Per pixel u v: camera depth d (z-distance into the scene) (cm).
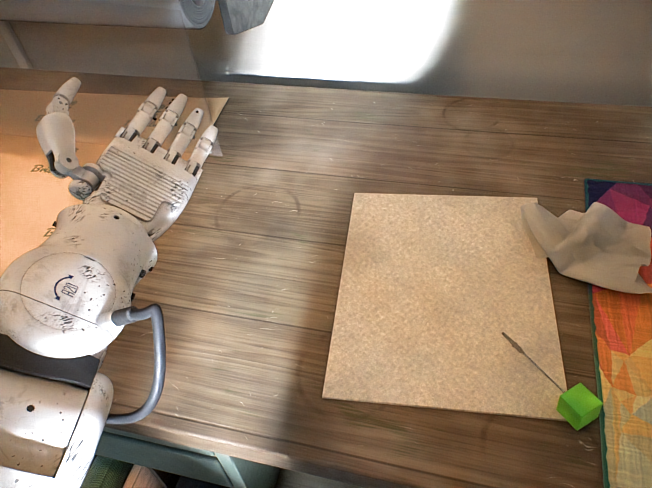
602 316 59.6
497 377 55.8
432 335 59.7
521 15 82.0
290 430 54.5
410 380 56.5
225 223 74.9
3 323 33.2
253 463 73.5
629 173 73.8
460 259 66.3
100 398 33.7
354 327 61.4
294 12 90.7
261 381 58.4
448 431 53.0
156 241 73.8
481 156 78.9
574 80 87.1
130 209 44.2
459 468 50.6
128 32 101.9
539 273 63.9
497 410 53.5
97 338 34.7
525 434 52.1
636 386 54.1
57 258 35.9
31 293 33.9
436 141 82.2
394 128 85.2
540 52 85.3
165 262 71.1
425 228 70.2
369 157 81.2
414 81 94.2
